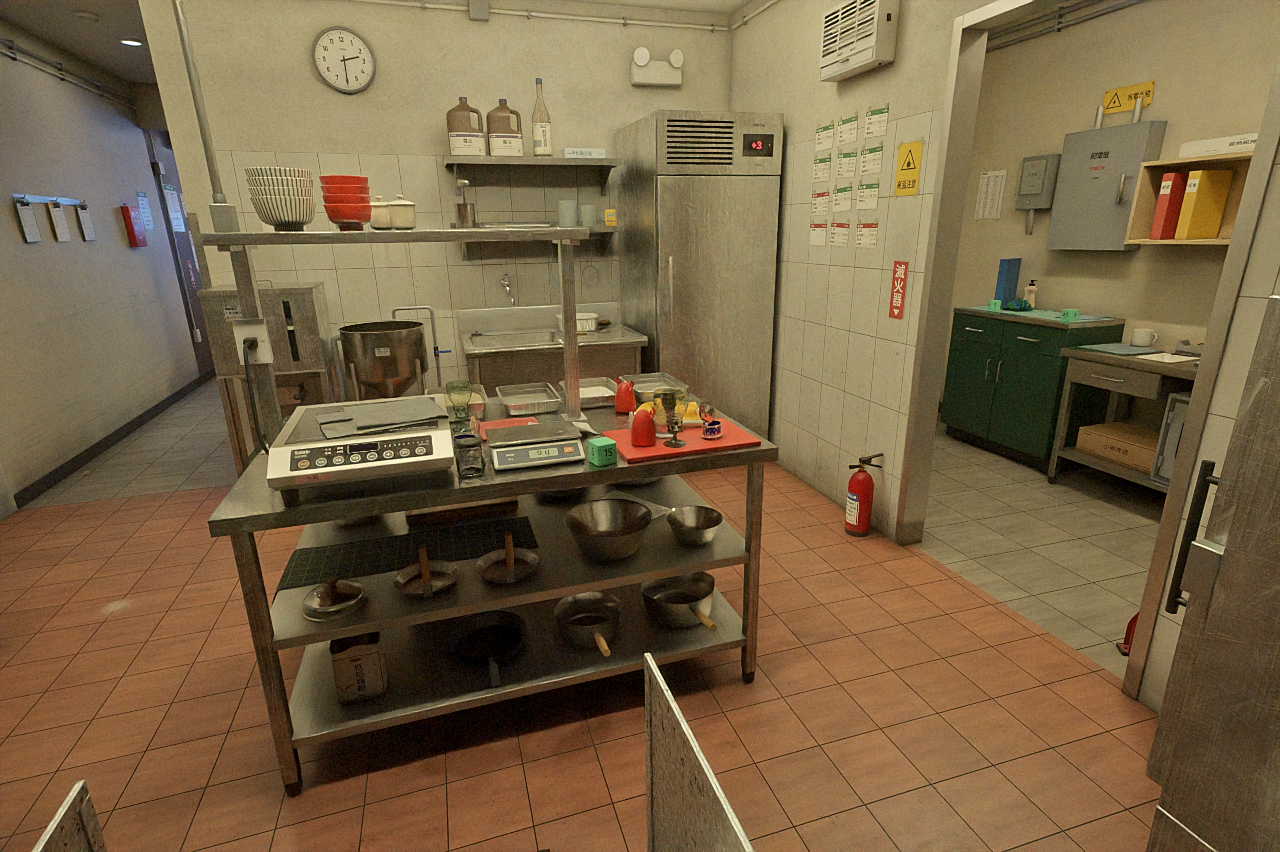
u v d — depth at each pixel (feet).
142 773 5.830
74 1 11.824
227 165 10.997
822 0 10.045
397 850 5.037
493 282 12.794
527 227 11.765
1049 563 9.018
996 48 13.536
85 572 9.295
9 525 10.863
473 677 6.081
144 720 6.454
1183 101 10.514
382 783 5.638
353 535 6.855
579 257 13.168
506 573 6.017
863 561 9.133
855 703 6.453
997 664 6.995
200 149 10.831
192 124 10.712
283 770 5.433
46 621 8.150
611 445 5.547
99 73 16.382
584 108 12.429
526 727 6.217
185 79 10.532
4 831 5.331
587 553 6.195
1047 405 11.828
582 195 12.854
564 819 5.256
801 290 11.404
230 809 5.439
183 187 10.902
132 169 17.525
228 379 11.863
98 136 15.905
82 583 9.006
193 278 20.931
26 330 12.258
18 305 12.117
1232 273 5.321
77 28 13.355
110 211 16.021
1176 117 10.625
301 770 5.799
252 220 11.313
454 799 5.462
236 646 7.547
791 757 5.817
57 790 5.692
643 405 7.067
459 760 5.855
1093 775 5.616
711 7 12.347
